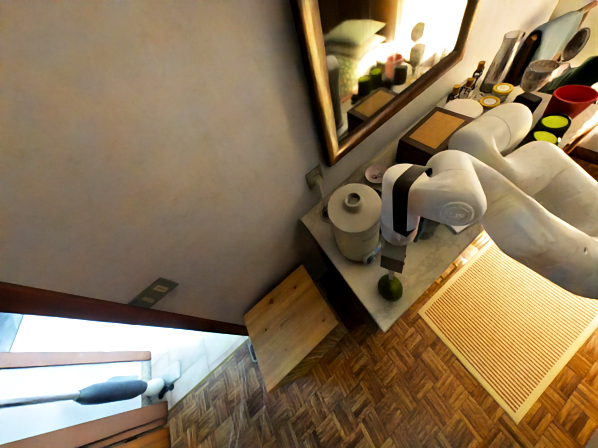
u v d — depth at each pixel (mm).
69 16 272
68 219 397
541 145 403
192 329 850
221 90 426
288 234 894
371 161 894
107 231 451
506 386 977
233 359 1414
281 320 943
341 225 512
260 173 611
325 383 1193
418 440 972
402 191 308
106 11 287
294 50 466
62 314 485
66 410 1048
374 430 1032
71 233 413
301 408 1164
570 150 1326
